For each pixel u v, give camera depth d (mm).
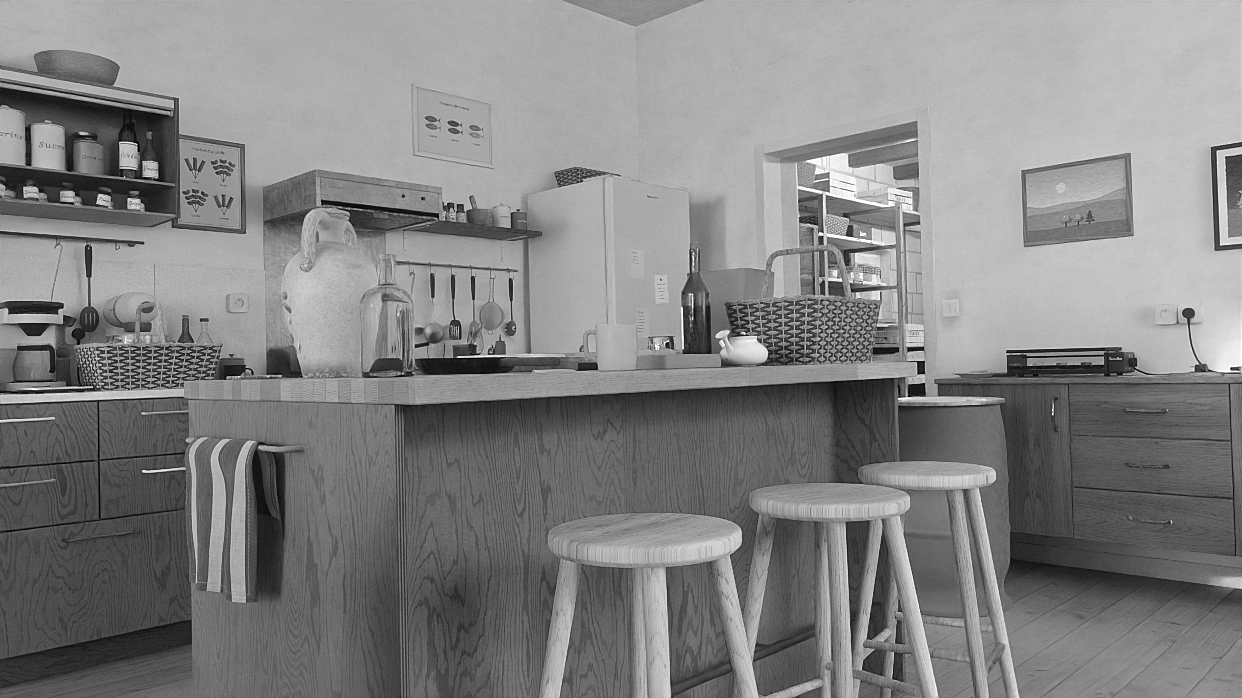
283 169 4044
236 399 1795
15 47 3328
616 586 1998
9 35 3316
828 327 2308
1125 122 3776
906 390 7067
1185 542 3250
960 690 2499
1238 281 3503
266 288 3966
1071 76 3922
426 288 4543
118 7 3581
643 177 5670
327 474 1546
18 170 3106
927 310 4364
